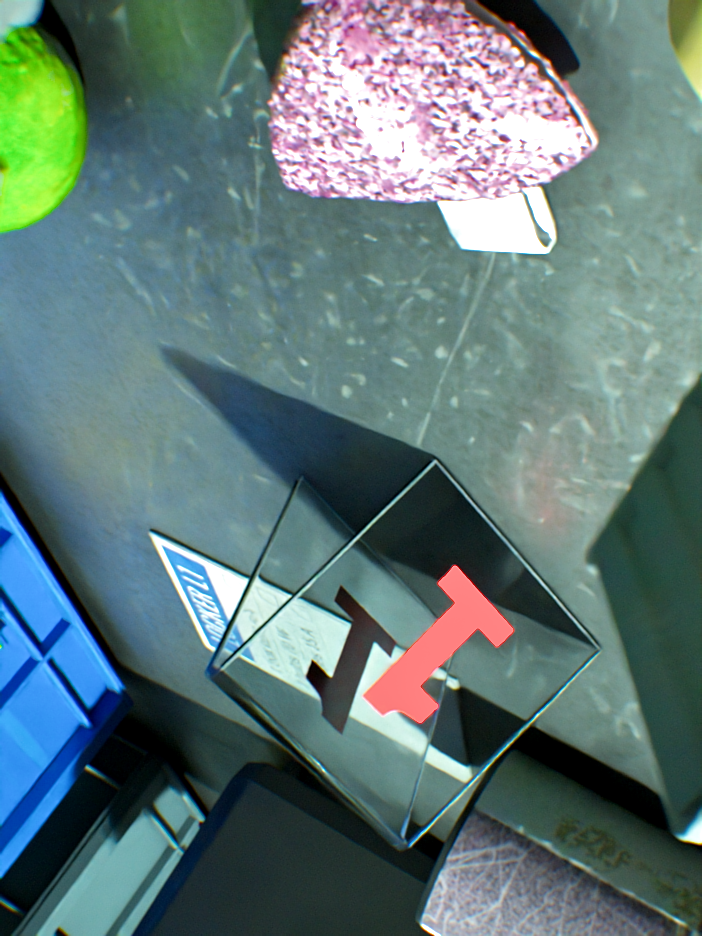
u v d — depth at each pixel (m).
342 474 0.368
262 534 0.441
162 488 0.460
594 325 0.252
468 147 0.201
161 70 0.266
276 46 0.240
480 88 0.193
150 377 0.390
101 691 0.711
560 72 0.207
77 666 0.677
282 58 0.209
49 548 0.611
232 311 0.330
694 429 0.082
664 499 0.084
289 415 0.358
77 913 0.808
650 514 0.085
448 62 0.192
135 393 0.407
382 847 0.623
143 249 0.330
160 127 0.283
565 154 0.198
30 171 0.264
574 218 0.232
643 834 0.424
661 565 0.082
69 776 0.696
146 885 0.873
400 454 0.339
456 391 0.299
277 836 0.629
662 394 0.257
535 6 0.199
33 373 0.443
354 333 0.305
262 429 0.375
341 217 0.271
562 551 0.331
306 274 0.296
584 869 0.409
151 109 0.279
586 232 0.233
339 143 0.216
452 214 0.238
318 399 0.341
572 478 0.301
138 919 0.892
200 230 0.307
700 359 0.242
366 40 0.202
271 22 0.236
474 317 0.273
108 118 0.291
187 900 0.615
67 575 0.632
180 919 0.610
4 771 0.654
